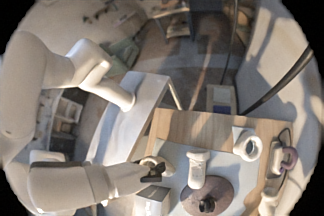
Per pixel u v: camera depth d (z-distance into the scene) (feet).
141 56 6.466
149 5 7.511
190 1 5.294
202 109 3.586
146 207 0.629
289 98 0.507
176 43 5.548
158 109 1.348
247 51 1.656
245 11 1.423
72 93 6.242
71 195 0.187
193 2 5.318
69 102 6.758
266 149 0.595
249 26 2.930
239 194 0.554
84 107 7.781
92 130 5.996
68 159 5.596
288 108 0.537
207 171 0.841
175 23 5.460
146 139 2.973
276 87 0.410
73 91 6.306
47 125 4.885
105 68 0.923
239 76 2.599
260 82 1.345
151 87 1.602
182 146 1.056
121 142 1.481
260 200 0.357
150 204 0.632
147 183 0.541
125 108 1.639
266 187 0.398
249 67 1.771
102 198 0.303
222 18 4.950
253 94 1.726
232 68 3.501
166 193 0.781
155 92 1.533
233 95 2.783
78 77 0.594
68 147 5.917
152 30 7.886
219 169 0.793
